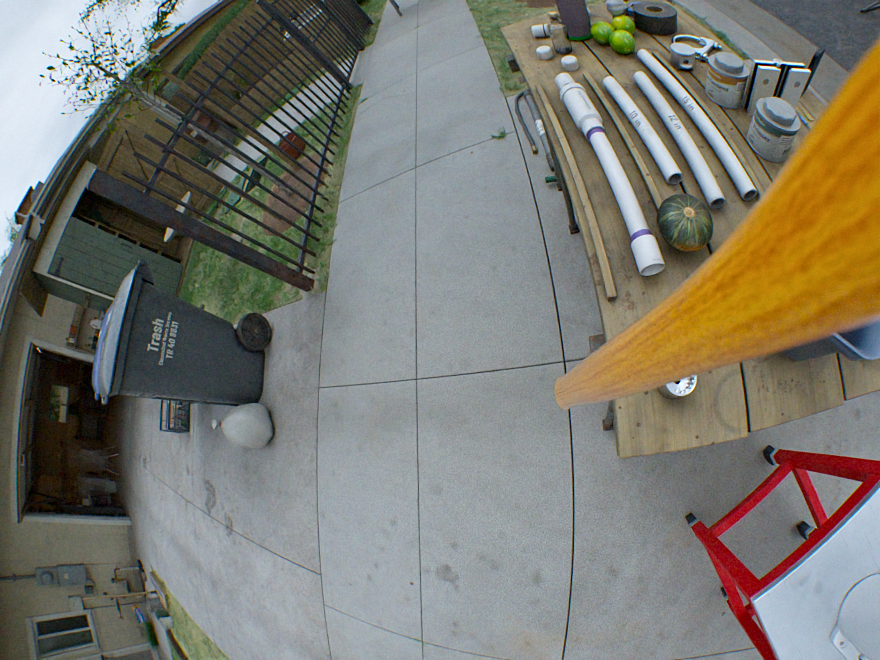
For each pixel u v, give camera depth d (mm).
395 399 1361
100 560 2514
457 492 1122
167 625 2058
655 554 721
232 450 1913
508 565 949
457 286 1353
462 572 1016
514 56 550
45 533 1845
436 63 1966
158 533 2555
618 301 343
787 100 195
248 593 1546
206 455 2107
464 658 879
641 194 352
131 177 866
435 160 1630
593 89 413
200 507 2037
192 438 2303
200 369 1474
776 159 235
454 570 1033
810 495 376
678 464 779
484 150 1481
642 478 828
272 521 1564
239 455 1856
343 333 1616
